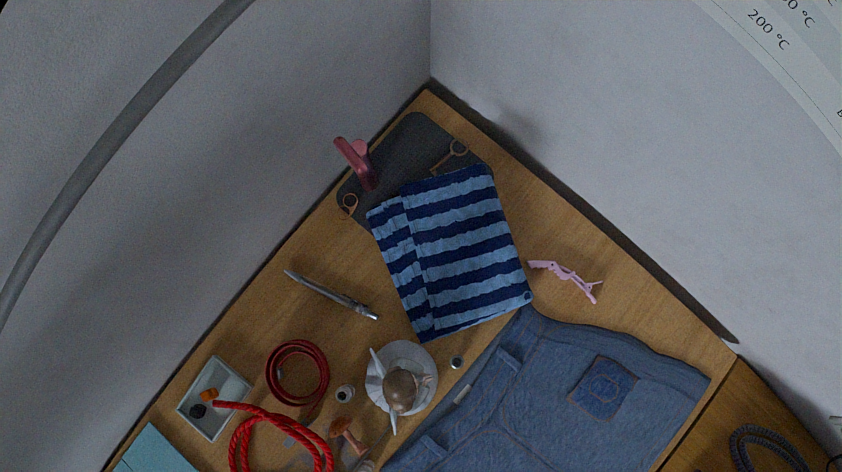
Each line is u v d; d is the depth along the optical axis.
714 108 0.397
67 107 0.260
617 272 0.738
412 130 0.767
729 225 0.519
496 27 0.546
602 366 0.711
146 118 0.337
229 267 0.660
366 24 0.511
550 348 0.717
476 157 0.761
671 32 0.365
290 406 0.688
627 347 0.718
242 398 0.699
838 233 0.371
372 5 0.492
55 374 0.429
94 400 0.547
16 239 0.283
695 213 0.556
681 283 0.737
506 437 0.699
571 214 0.750
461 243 0.728
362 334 0.728
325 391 0.714
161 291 0.537
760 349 0.690
